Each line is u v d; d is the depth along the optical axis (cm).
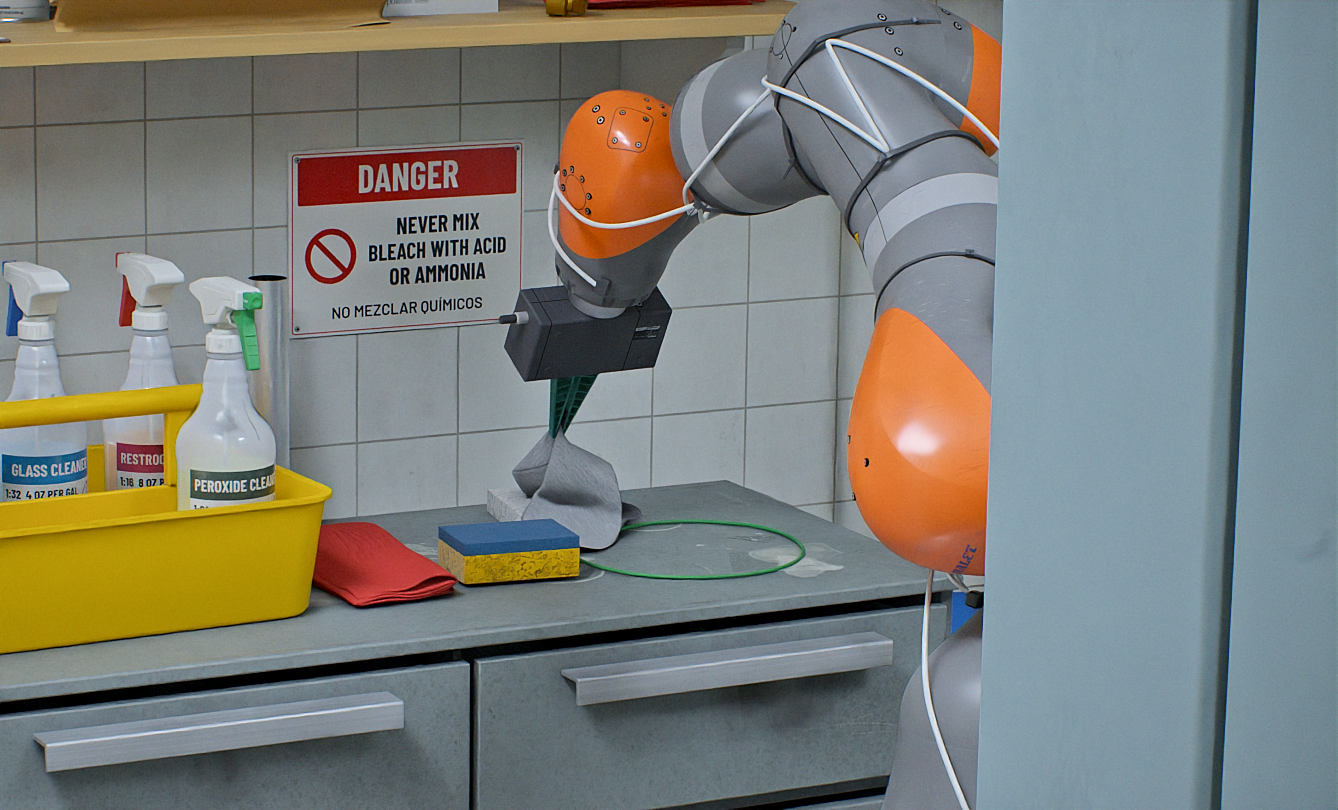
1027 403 186.0
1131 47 175.9
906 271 296.0
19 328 342.4
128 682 321.8
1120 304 178.4
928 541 283.9
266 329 362.5
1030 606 187.2
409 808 336.5
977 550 284.1
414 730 335.3
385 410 378.6
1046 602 185.9
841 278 400.2
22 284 341.4
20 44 328.1
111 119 359.7
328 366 374.8
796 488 402.3
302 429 374.8
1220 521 174.1
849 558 365.0
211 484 336.4
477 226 379.2
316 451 375.9
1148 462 177.5
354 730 328.7
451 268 378.7
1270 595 172.2
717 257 392.8
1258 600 172.8
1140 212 176.4
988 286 294.0
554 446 369.4
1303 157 167.8
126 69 359.5
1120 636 180.6
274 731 325.2
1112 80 177.5
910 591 356.8
